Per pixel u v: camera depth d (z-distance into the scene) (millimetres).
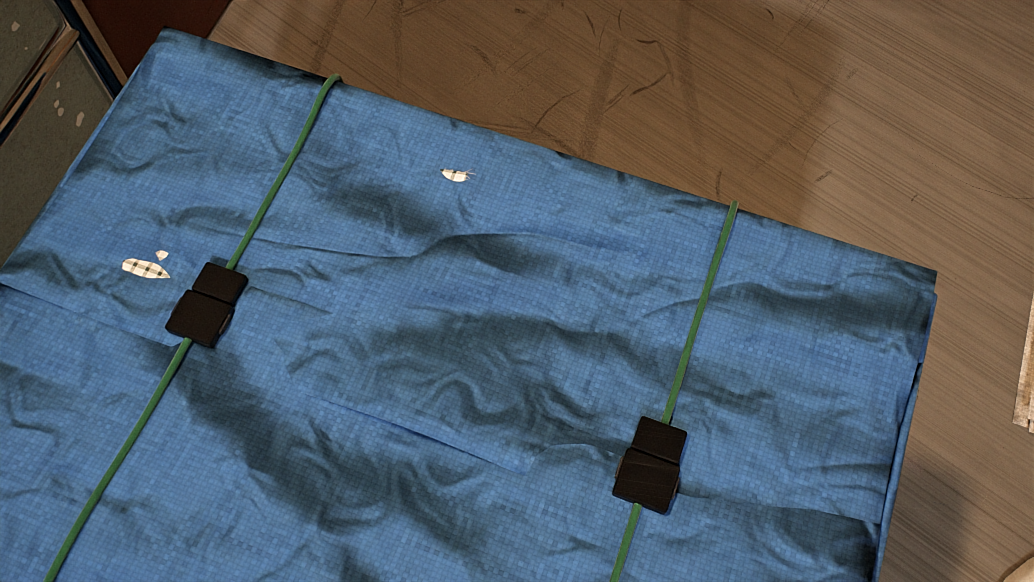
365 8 1385
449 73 1338
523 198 673
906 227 1240
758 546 572
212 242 658
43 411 606
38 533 569
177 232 661
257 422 600
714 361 622
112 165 684
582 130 1300
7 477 584
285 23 1373
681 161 1280
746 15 1384
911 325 626
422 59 1348
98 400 610
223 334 629
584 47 1358
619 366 622
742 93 1327
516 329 630
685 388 615
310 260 649
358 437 599
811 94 1326
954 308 1192
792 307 637
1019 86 1333
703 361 622
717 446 600
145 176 680
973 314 1189
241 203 671
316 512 576
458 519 577
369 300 633
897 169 1276
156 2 1215
